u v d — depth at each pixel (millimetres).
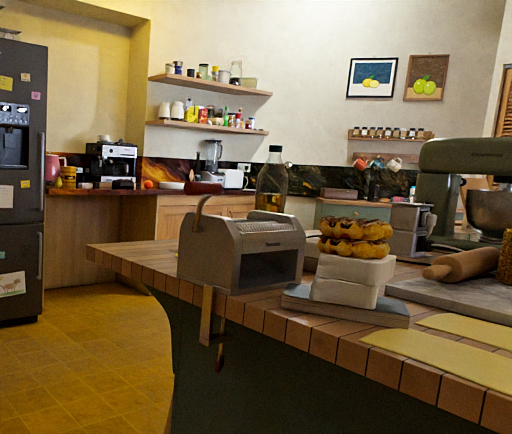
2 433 1884
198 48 4051
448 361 564
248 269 892
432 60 3895
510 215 1311
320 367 759
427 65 3911
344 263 704
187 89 4061
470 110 3880
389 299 761
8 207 2890
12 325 3086
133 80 3992
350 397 718
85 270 4136
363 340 620
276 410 839
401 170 4069
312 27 4117
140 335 3019
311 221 4355
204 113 3923
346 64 4085
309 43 4142
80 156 3917
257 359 870
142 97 3894
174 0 3834
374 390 686
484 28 3772
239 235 798
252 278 861
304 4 4108
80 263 4096
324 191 4075
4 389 2238
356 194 4016
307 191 4308
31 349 2717
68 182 3574
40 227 3031
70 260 4036
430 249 1262
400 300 759
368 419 695
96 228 4125
